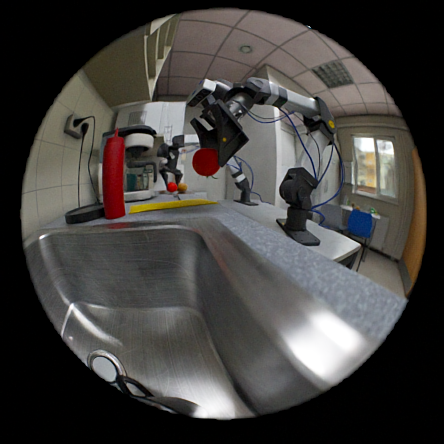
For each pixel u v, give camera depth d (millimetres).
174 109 1047
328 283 64
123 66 132
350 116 1204
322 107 212
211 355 111
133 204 379
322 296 55
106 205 192
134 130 367
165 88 1391
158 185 1211
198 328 163
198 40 438
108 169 177
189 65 924
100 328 84
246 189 753
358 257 1232
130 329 121
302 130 2648
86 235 125
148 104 525
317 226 374
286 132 2822
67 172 200
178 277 197
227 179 2465
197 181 2316
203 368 85
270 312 51
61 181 171
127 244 159
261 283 75
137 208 301
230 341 79
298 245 129
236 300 73
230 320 80
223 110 176
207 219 218
